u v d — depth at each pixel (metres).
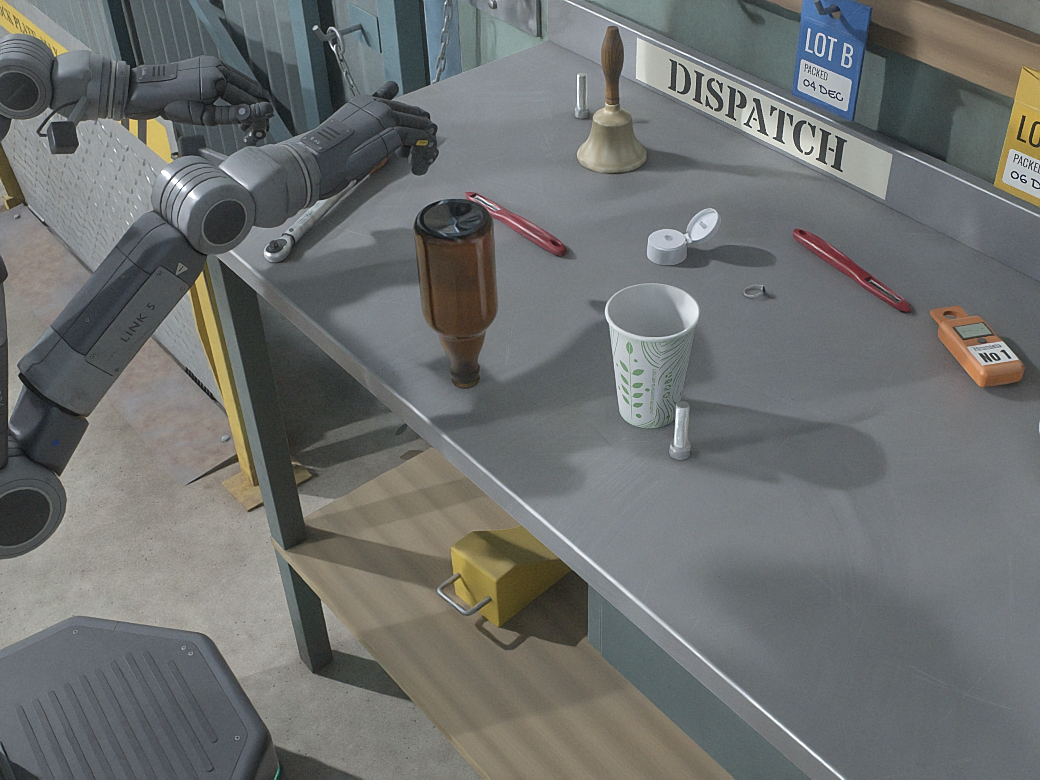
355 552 1.796
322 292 1.273
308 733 1.904
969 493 1.022
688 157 1.458
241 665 2.007
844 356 1.165
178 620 2.083
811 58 1.318
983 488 1.026
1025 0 1.157
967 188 1.266
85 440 2.441
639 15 1.592
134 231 1.034
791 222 1.344
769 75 1.458
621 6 1.612
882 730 0.852
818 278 1.263
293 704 1.946
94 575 2.167
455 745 1.554
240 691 1.671
